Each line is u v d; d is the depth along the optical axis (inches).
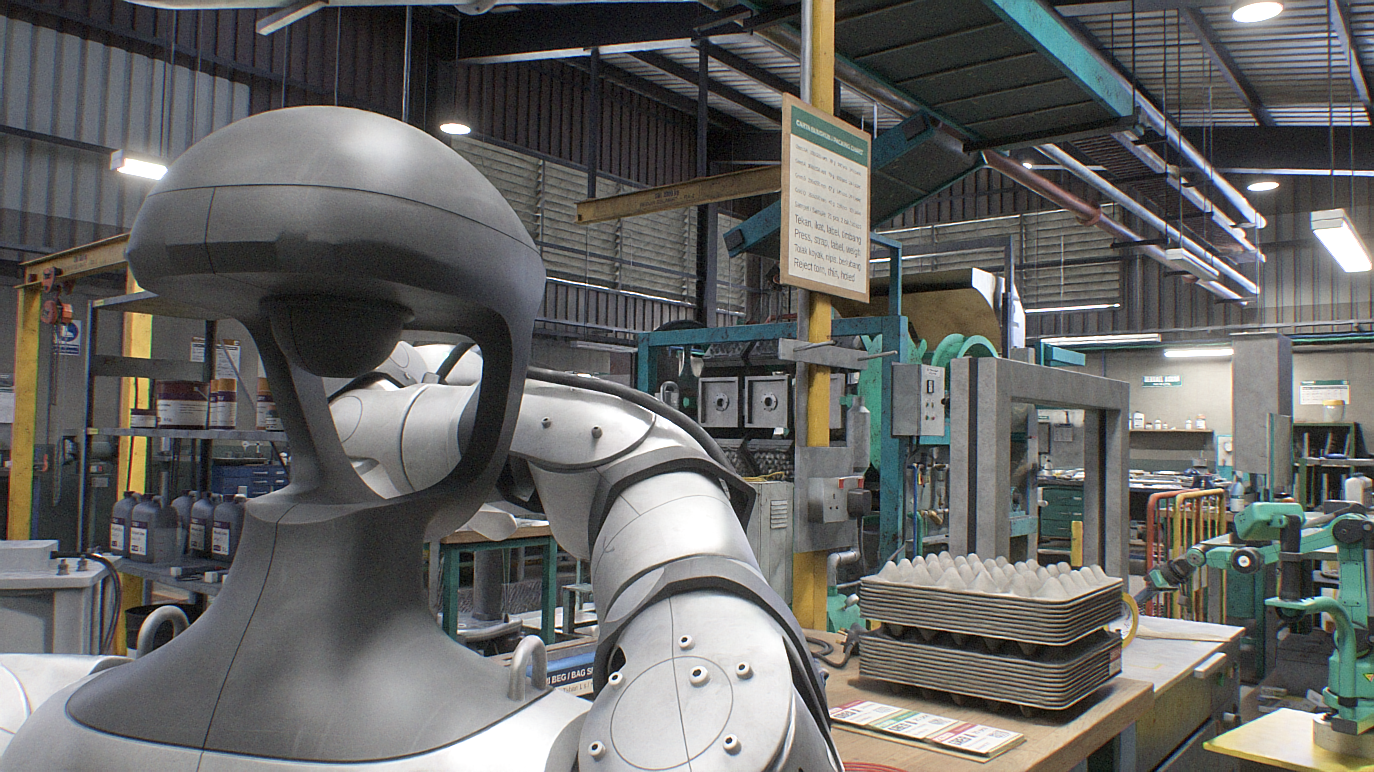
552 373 18.33
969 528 71.71
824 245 77.02
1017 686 51.37
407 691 11.58
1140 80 400.63
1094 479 95.67
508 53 419.78
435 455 18.77
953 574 55.56
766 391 262.28
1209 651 78.90
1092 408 94.26
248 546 12.65
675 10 361.39
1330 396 439.73
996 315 312.82
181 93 365.97
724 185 343.70
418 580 13.33
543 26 406.54
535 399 18.26
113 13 347.61
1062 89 165.51
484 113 444.00
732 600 13.20
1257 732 75.86
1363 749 69.66
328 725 11.08
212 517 165.23
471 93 470.64
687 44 360.04
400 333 13.63
